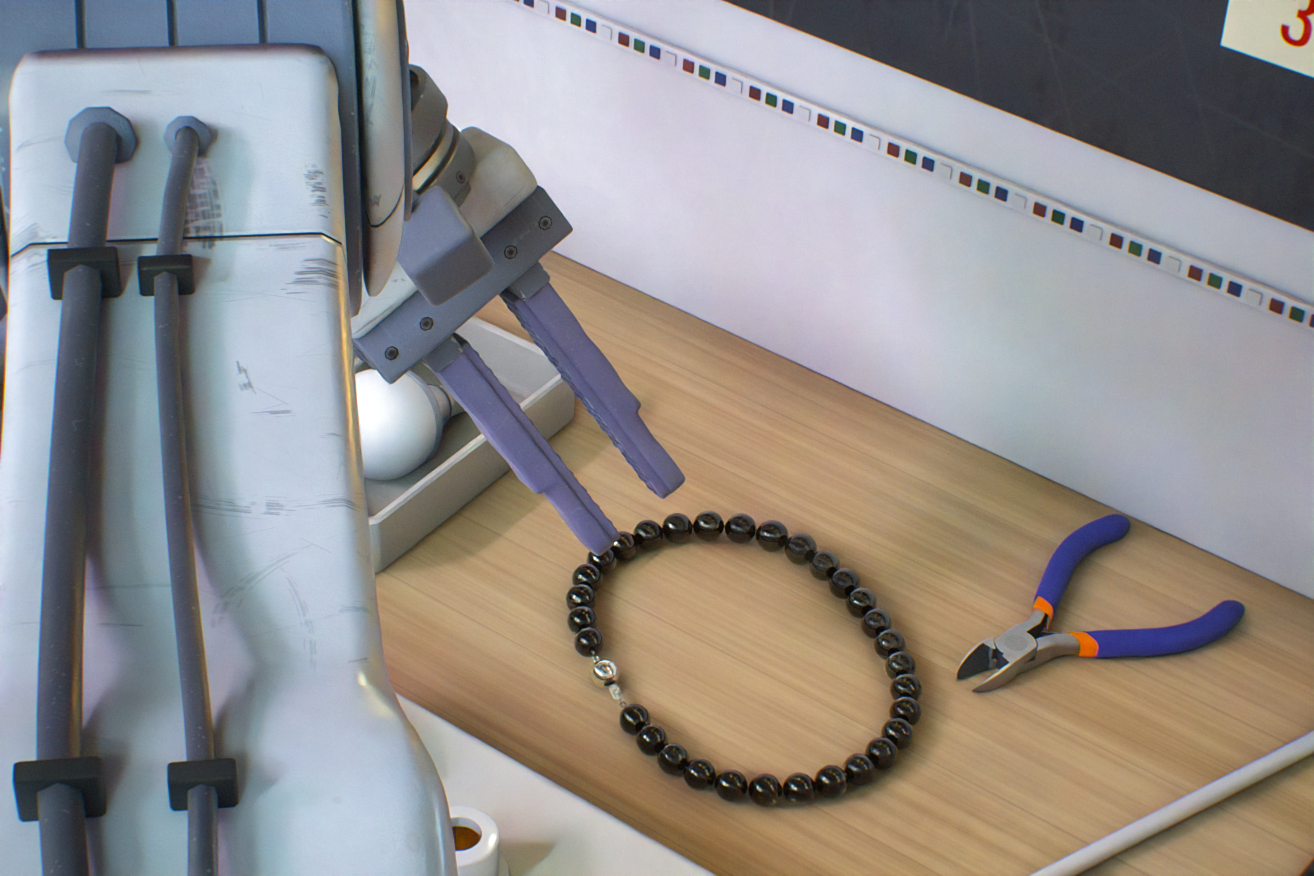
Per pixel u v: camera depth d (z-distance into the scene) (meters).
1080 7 0.969
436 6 1.176
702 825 0.936
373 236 0.541
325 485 0.437
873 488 1.087
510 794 0.874
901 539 1.062
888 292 1.098
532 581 1.033
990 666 1.004
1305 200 0.951
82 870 0.359
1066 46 0.981
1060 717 0.987
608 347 1.155
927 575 1.046
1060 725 0.983
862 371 1.129
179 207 0.475
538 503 1.070
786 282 1.130
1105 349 1.044
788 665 1.002
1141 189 0.997
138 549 0.424
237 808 0.376
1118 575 1.051
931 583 1.042
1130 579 1.050
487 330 1.115
